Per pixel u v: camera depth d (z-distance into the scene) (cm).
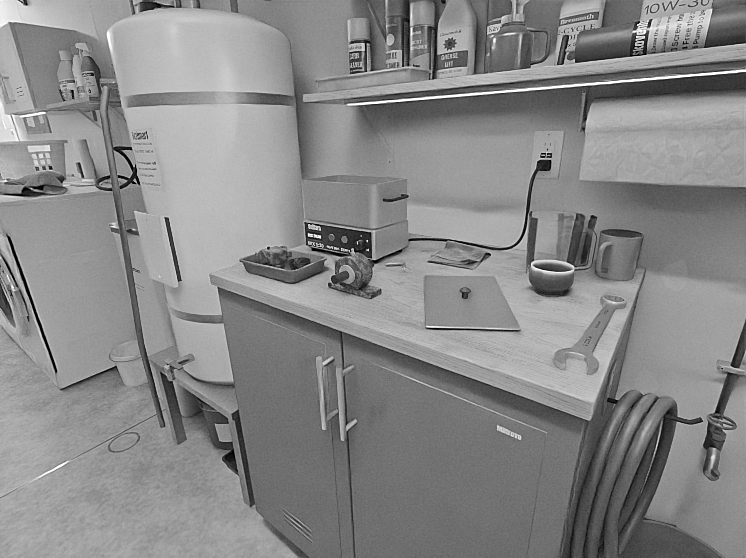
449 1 96.4
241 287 91.0
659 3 72.7
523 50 78.5
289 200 127.7
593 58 71.2
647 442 62.0
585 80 71.4
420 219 127.8
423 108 116.0
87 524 134.4
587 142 79.3
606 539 66.0
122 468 156.9
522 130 101.1
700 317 89.7
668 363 96.3
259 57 108.8
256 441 112.3
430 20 100.4
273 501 117.0
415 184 125.1
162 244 116.9
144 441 170.5
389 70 93.2
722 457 95.1
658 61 62.8
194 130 106.5
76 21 234.2
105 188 199.9
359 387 77.2
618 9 82.9
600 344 61.1
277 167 120.8
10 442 172.4
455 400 63.2
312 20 131.0
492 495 64.2
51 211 187.5
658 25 64.2
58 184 192.5
